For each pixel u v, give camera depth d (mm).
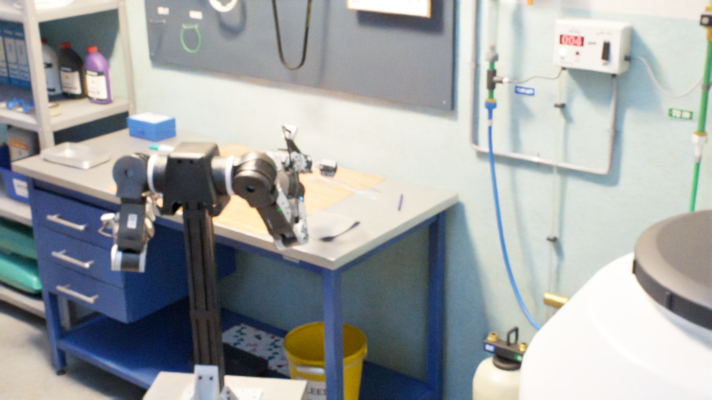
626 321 1443
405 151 3179
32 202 3496
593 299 1536
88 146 3508
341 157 3360
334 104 3309
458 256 3170
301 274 3656
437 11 2923
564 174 2840
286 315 3776
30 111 3820
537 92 2816
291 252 2689
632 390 1344
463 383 3316
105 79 3864
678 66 2538
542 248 2961
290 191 2498
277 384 2768
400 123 3158
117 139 3711
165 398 2707
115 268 2389
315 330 3251
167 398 2706
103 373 3760
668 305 1376
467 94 2966
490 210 3039
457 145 3044
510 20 2802
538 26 2753
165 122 3678
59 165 3415
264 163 2338
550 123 2819
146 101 3924
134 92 3955
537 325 2856
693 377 1303
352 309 3543
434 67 2988
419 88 3046
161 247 3405
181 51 3678
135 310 3364
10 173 4014
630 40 2591
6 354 3914
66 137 4343
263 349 3592
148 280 3386
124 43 3845
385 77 3116
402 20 3011
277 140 3528
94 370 3782
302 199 2548
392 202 3006
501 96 2894
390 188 3129
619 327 1436
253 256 3795
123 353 3584
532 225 2959
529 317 2894
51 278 3565
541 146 2860
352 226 2816
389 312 3433
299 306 3715
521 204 2961
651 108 2617
